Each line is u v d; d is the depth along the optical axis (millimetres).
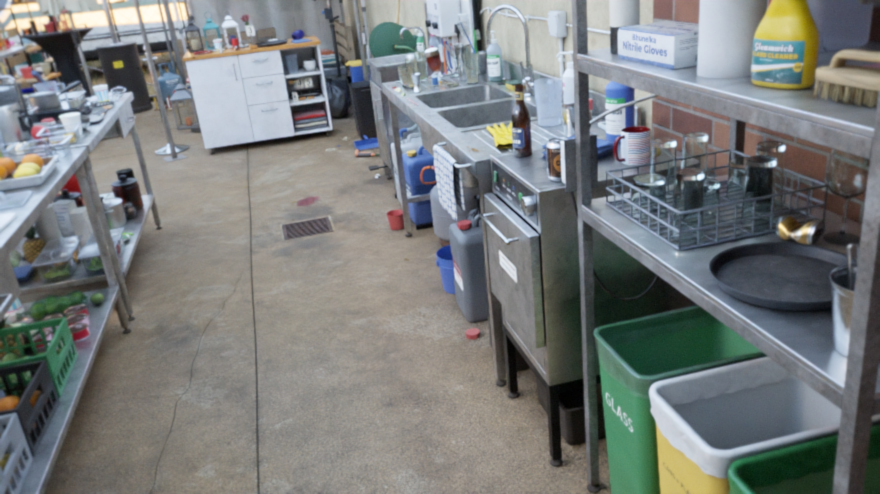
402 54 5286
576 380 2287
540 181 2118
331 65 8810
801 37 1163
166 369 3228
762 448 1528
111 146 7622
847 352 1156
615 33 1700
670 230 1688
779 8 1183
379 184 5453
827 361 1157
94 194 3471
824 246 1540
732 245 1590
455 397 2800
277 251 4400
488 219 2470
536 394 2765
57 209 4192
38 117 3918
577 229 2108
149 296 3979
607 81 2813
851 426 1094
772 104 1130
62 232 4244
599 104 2832
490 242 2499
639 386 1827
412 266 3990
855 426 1088
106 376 3227
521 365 2909
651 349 2102
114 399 3045
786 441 1538
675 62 1460
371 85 5257
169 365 3258
